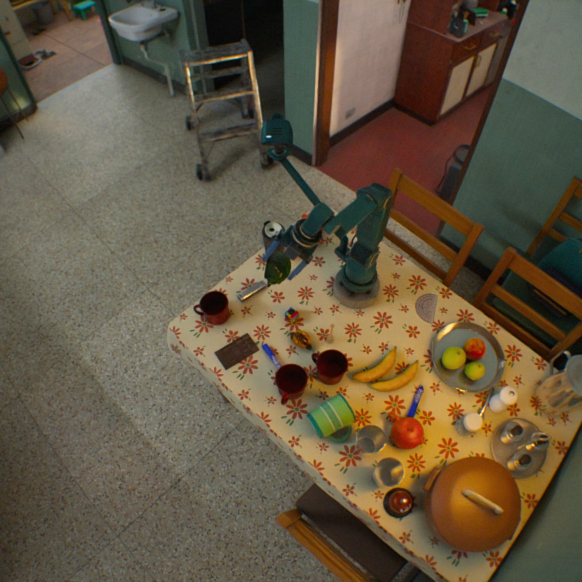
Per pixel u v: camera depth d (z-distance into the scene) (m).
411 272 1.439
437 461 1.098
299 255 1.011
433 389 1.213
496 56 3.134
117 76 3.603
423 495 1.049
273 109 3.204
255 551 1.601
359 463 1.101
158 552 1.584
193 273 2.355
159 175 2.797
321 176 2.779
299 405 1.191
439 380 1.228
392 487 1.064
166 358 2.078
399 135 3.043
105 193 2.714
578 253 1.453
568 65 1.267
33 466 1.754
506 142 1.689
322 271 1.440
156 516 1.668
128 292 2.287
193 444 1.850
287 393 1.130
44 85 3.615
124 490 1.723
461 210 2.150
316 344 1.294
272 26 4.127
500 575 0.913
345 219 0.916
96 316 2.203
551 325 1.326
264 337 1.307
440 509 0.925
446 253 1.509
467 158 1.939
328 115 2.516
